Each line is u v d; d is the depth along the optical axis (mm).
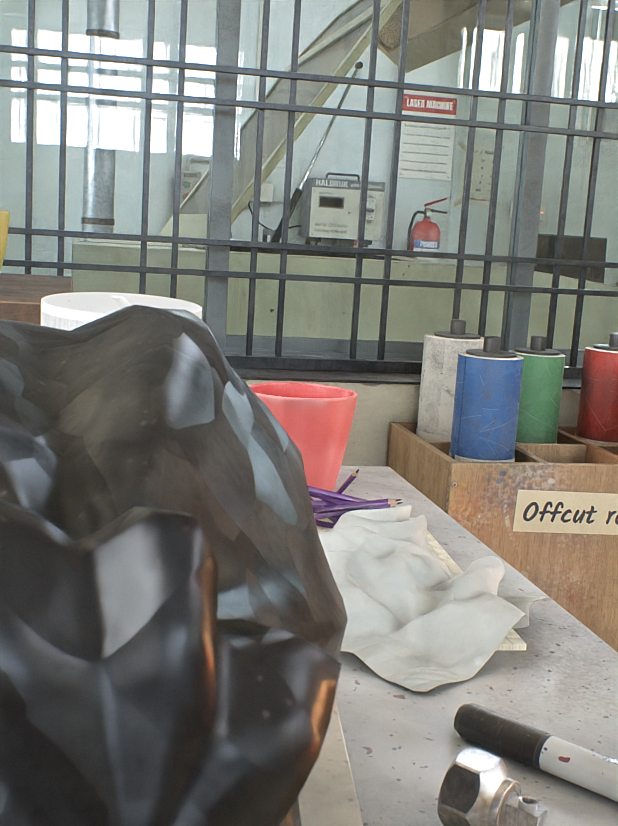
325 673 228
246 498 323
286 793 214
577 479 1473
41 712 197
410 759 512
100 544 220
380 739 530
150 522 219
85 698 203
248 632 234
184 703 206
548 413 1638
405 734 537
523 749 507
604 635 1530
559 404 1655
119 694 205
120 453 285
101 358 340
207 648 210
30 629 200
